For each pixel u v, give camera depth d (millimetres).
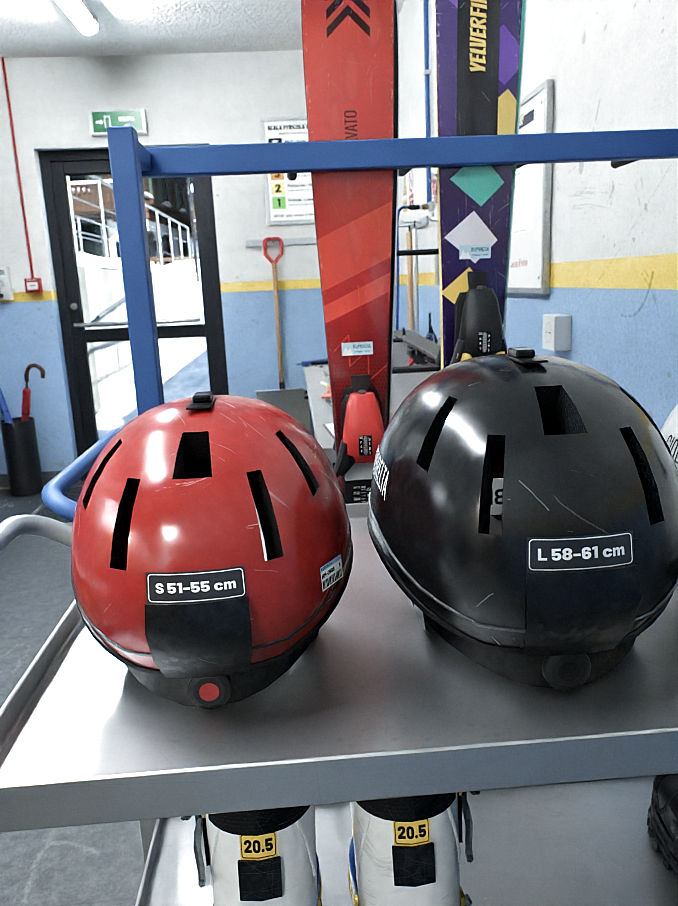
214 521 452
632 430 475
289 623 477
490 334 1009
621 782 947
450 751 407
